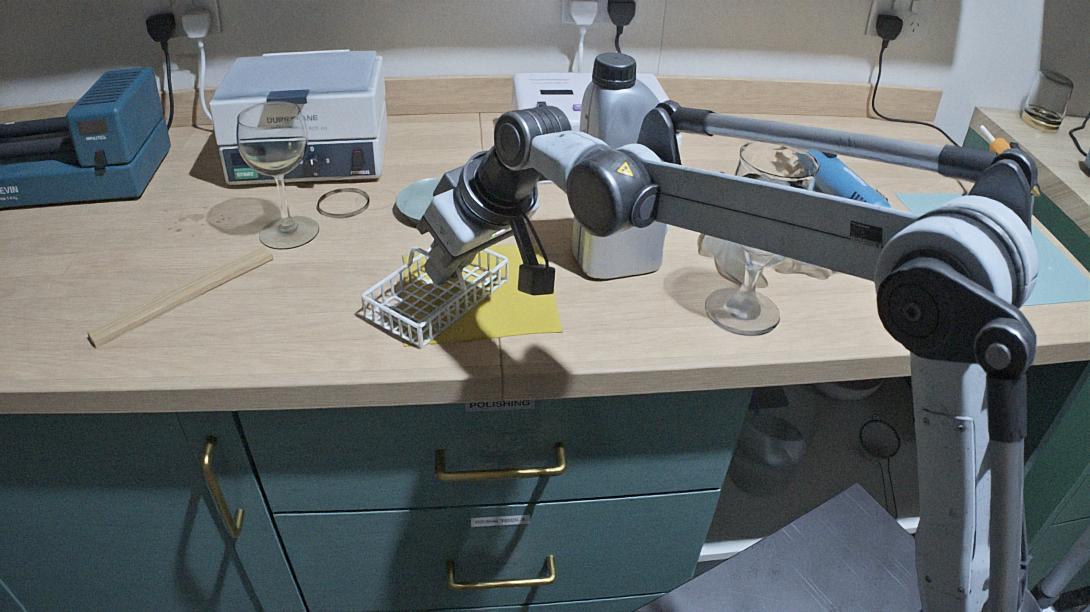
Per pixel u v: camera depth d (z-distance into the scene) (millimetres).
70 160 911
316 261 839
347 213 908
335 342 735
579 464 834
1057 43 1169
